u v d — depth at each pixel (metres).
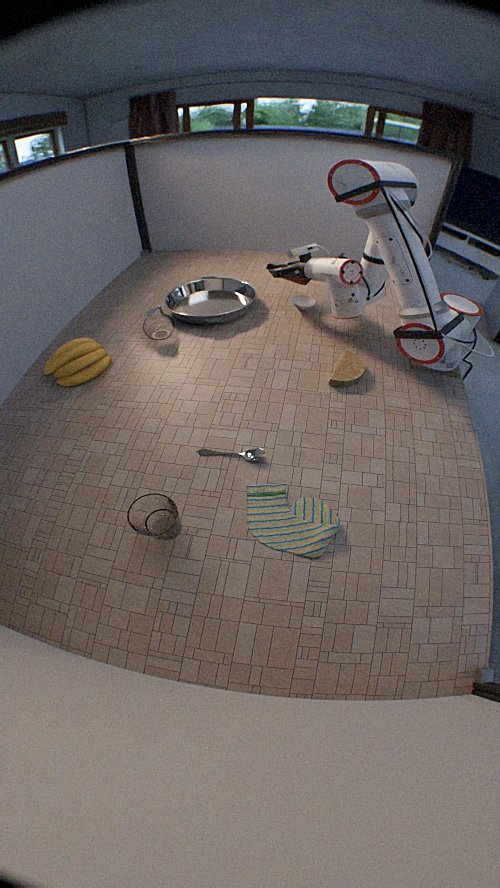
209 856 0.053
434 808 0.102
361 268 0.743
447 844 0.052
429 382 0.854
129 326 0.942
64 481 0.654
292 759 0.211
